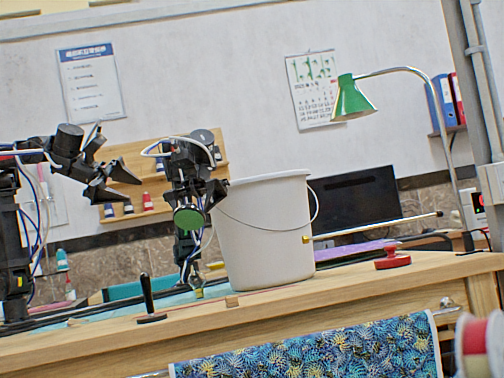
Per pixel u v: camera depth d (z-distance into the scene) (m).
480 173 1.578
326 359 1.401
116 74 4.032
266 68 4.150
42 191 1.733
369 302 1.529
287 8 4.198
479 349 0.592
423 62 4.273
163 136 4.041
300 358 1.395
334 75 4.175
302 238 1.636
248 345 1.489
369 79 4.222
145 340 1.426
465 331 0.610
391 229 4.138
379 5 4.270
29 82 3.975
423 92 4.257
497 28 4.352
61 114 3.982
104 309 1.975
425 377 1.425
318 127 4.158
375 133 4.197
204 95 4.091
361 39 4.238
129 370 1.455
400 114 4.227
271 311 1.462
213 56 4.118
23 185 3.907
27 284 1.845
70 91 3.992
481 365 0.587
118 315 1.792
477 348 0.593
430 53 4.284
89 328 1.600
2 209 1.831
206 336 1.480
